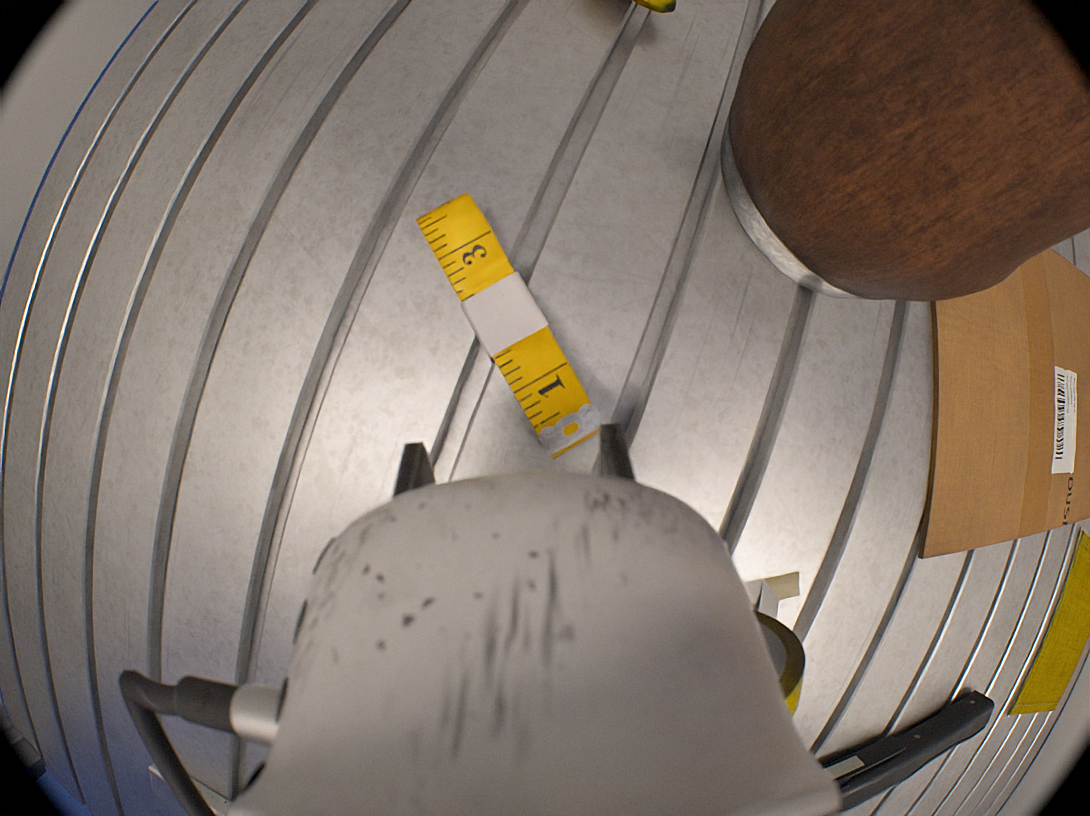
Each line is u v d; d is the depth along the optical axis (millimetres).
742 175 156
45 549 157
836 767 174
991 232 81
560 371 155
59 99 134
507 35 176
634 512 64
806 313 187
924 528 186
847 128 92
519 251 188
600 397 178
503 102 176
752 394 182
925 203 88
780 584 182
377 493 172
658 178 180
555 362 155
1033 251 80
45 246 158
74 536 160
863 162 95
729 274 181
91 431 162
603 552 57
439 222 148
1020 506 191
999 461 189
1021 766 207
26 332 157
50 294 159
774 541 182
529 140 177
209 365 179
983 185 71
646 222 179
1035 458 192
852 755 179
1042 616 200
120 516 163
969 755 196
